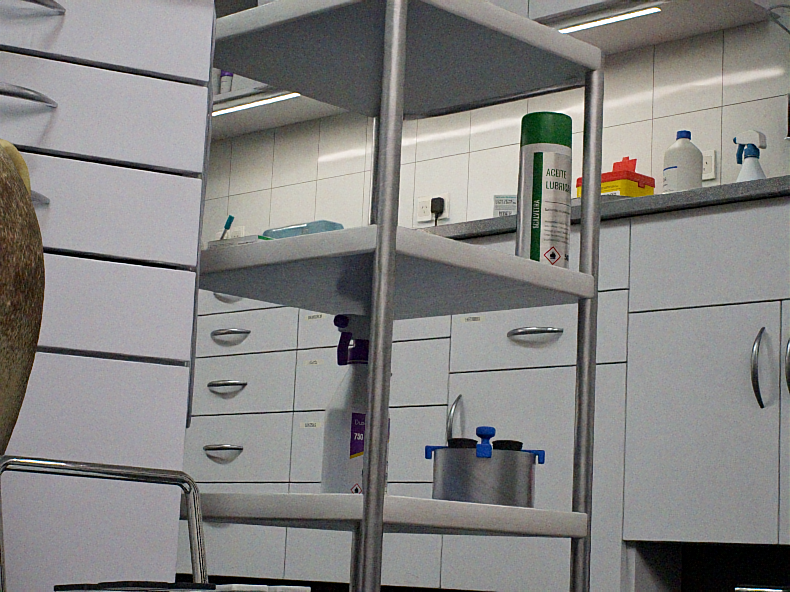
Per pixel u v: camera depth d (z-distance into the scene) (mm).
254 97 4747
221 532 4136
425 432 3707
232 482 4158
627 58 4195
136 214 1797
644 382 3315
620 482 3320
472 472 1970
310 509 1811
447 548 3612
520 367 3543
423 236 1834
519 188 2083
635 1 3839
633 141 4144
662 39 4100
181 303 1808
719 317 3215
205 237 5268
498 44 2008
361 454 2151
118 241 1784
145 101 1817
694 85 4040
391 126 1816
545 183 2058
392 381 3801
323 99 2282
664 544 3369
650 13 3916
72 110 1779
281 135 5083
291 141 5047
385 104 1823
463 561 3575
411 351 3773
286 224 5007
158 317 1794
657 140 4093
